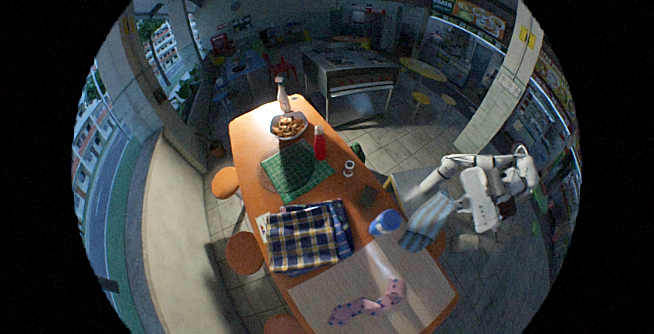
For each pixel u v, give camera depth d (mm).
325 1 4555
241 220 1327
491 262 868
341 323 378
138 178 552
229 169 1134
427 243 533
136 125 624
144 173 578
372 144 1863
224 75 2506
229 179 1083
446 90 3082
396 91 2700
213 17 2909
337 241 551
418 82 2110
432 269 473
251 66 1775
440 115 2200
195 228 1024
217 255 1101
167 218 705
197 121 1784
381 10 3260
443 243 780
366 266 515
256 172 764
